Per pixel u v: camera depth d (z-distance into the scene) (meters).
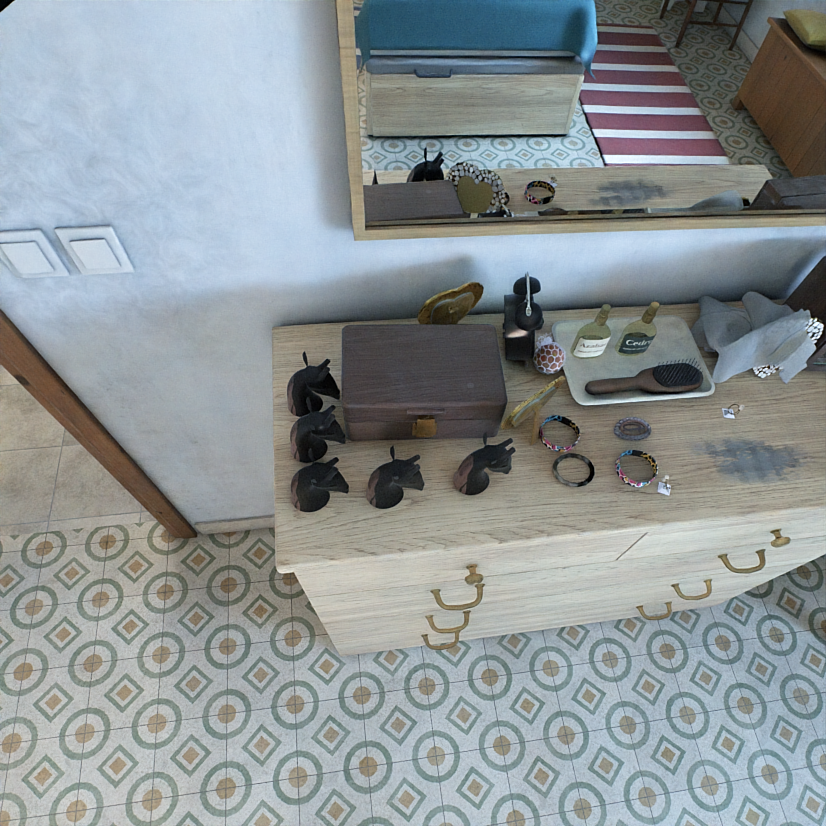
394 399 0.809
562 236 0.914
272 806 1.457
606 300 1.070
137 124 0.665
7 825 1.393
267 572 1.740
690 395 0.957
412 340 0.861
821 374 1.028
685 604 1.582
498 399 0.822
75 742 1.490
